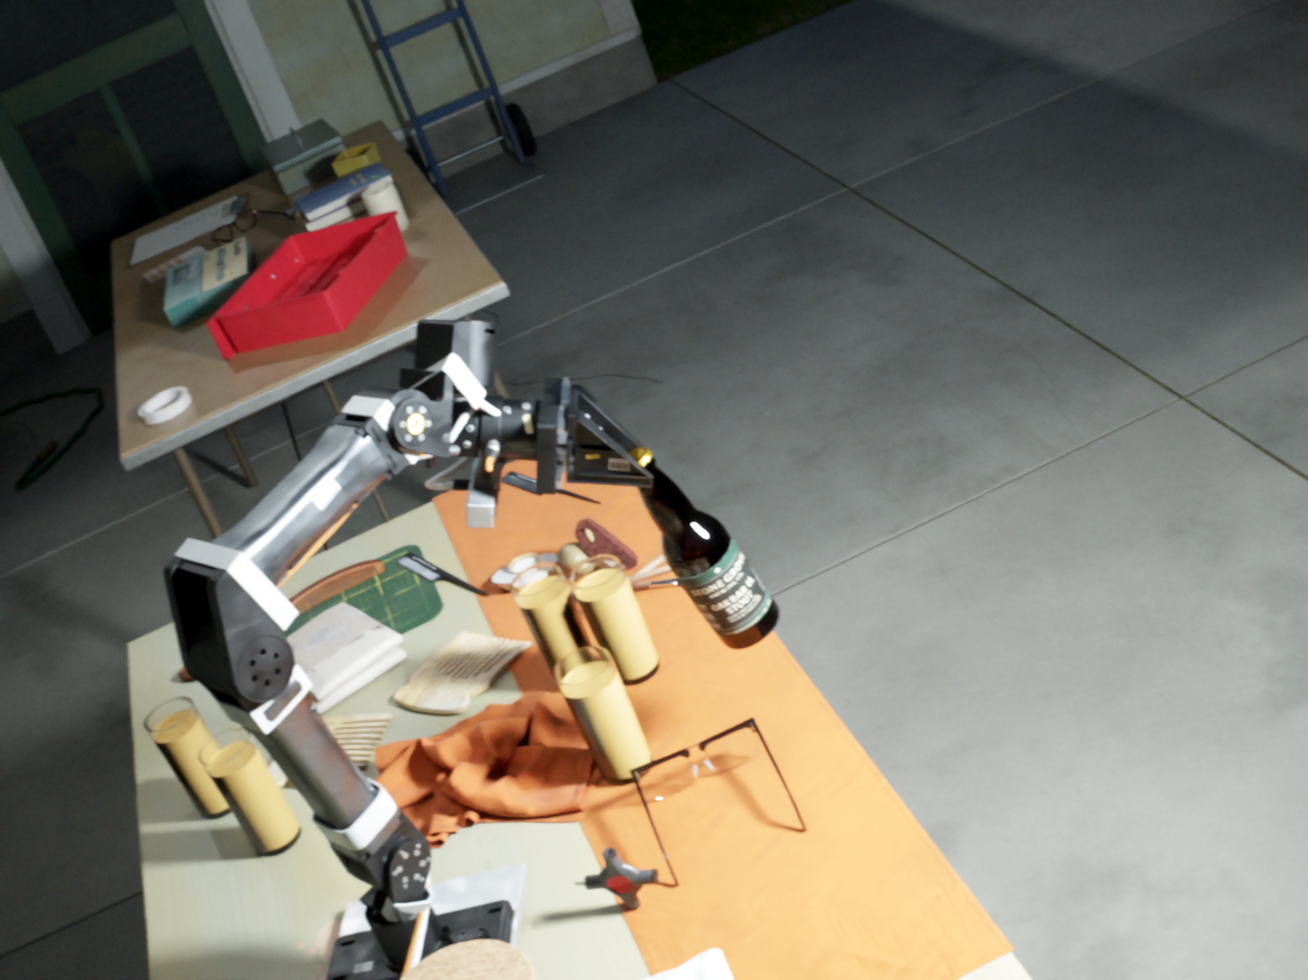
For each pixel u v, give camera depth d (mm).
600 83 6510
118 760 3739
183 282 3730
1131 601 3020
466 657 2116
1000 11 5975
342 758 1556
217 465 4923
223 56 6111
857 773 1705
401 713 2075
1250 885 2391
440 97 6375
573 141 6325
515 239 5646
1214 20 5239
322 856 1887
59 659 4245
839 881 1586
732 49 6647
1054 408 3647
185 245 4161
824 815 1670
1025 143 4900
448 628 2203
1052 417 3620
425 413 1559
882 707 3016
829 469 3752
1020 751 2798
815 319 4394
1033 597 3129
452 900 1731
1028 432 3603
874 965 1484
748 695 1872
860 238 4723
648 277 5000
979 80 5457
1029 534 3297
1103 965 2368
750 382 4223
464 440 1612
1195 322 3745
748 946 1556
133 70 6038
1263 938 2305
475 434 1610
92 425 5568
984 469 3542
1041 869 2564
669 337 4599
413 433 1552
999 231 4465
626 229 5379
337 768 1552
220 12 6026
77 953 3195
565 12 6376
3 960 3253
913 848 1589
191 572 1462
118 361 3599
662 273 4984
